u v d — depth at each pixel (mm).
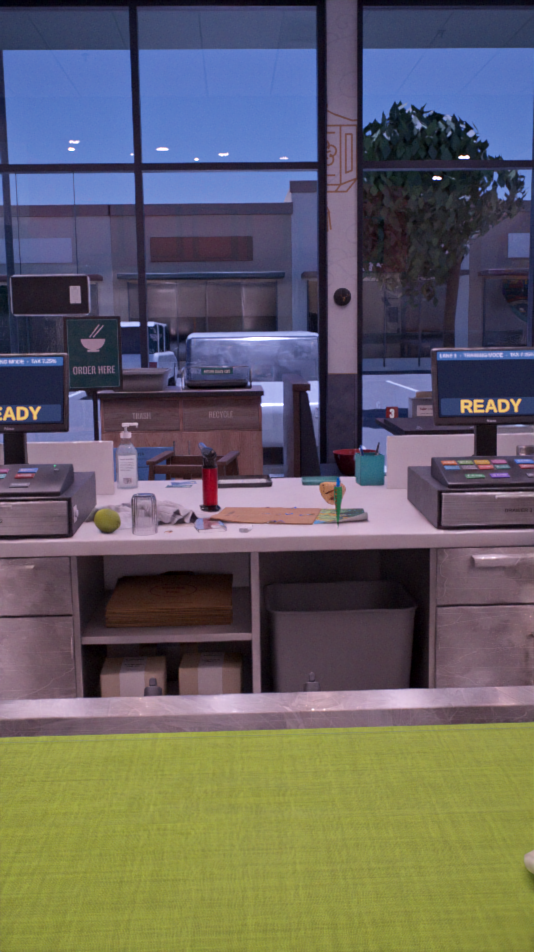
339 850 426
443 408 2661
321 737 544
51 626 2423
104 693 2533
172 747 534
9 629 2420
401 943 362
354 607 2780
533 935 365
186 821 453
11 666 2435
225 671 2557
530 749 525
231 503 2854
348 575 3314
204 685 2563
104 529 2444
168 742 540
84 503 2594
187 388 6117
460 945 360
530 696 1216
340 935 367
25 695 2448
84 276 6455
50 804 472
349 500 2876
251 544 2400
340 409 6544
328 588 2771
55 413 2622
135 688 2535
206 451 2716
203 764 513
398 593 2755
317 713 1188
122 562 2905
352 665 2529
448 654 2474
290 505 2809
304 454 5433
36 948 362
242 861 419
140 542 2389
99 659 2782
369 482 3130
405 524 2517
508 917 377
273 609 2764
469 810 460
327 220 6362
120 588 2719
